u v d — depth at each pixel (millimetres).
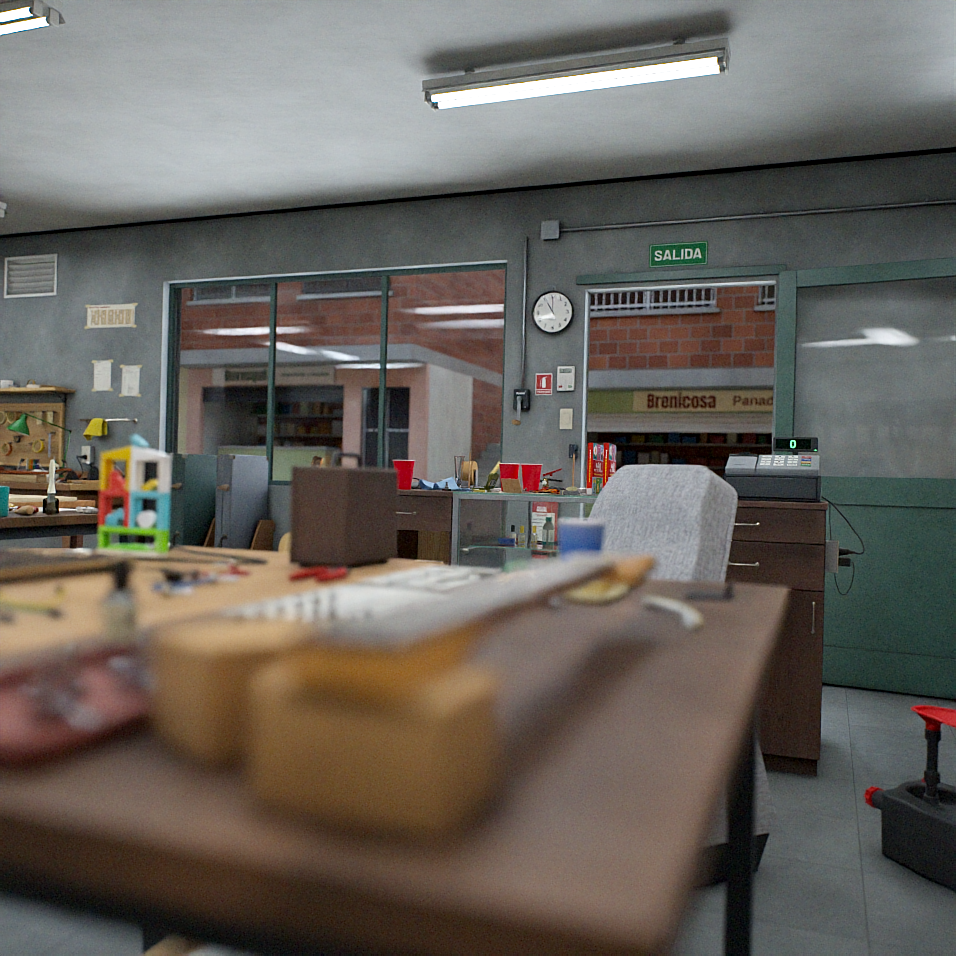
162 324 6370
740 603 1225
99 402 6557
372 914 364
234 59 3805
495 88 3761
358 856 383
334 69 3875
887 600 4557
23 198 5861
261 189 5548
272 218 6064
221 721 494
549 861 383
